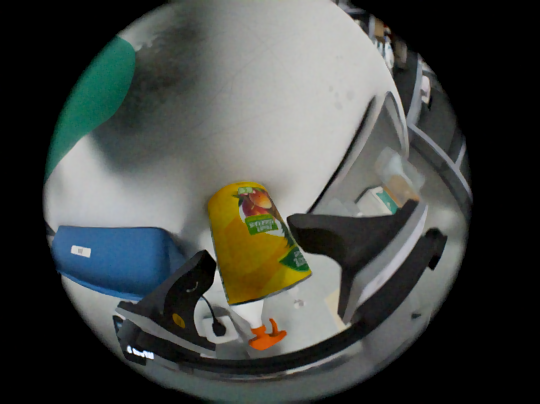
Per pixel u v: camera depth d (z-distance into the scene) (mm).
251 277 66
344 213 396
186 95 54
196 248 195
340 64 55
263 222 93
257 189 122
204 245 196
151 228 115
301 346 188
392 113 97
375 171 251
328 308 296
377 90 77
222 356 143
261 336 156
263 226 90
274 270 68
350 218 52
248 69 54
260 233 86
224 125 80
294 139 109
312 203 221
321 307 301
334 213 330
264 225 91
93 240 58
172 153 78
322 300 323
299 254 86
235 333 203
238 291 64
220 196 114
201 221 147
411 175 448
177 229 142
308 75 64
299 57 52
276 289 60
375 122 90
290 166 133
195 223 146
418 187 397
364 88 76
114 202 75
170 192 101
